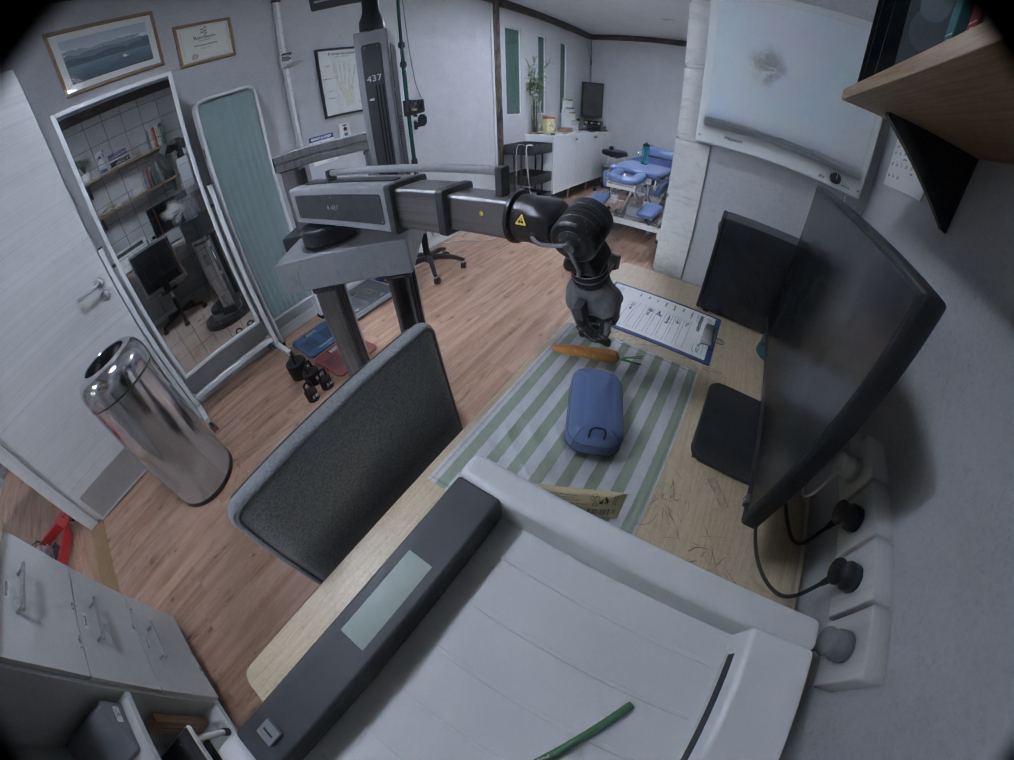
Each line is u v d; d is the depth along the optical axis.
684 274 1.006
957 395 0.199
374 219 0.575
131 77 0.548
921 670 0.118
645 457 0.557
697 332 0.790
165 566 1.014
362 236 0.760
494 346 1.941
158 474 1.026
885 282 0.172
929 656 0.119
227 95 0.983
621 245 2.949
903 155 0.315
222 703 0.698
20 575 0.252
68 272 0.675
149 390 0.898
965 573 0.123
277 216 1.613
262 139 1.276
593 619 0.246
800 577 0.391
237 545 1.138
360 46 0.473
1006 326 0.126
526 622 0.247
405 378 0.535
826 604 0.324
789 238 0.628
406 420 0.568
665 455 0.558
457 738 0.184
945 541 0.163
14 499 1.008
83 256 0.717
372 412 0.490
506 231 0.463
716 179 0.753
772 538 0.441
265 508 0.364
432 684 0.213
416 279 1.031
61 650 0.253
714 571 0.420
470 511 0.281
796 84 0.420
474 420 0.621
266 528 0.370
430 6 1.541
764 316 0.757
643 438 0.584
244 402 1.703
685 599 0.225
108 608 0.506
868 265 0.205
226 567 1.067
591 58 3.366
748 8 0.348
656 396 0.650
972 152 0.128
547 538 0.286
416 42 1.695
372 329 2.104
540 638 0.238
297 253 0.733
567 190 4.045
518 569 0.278
